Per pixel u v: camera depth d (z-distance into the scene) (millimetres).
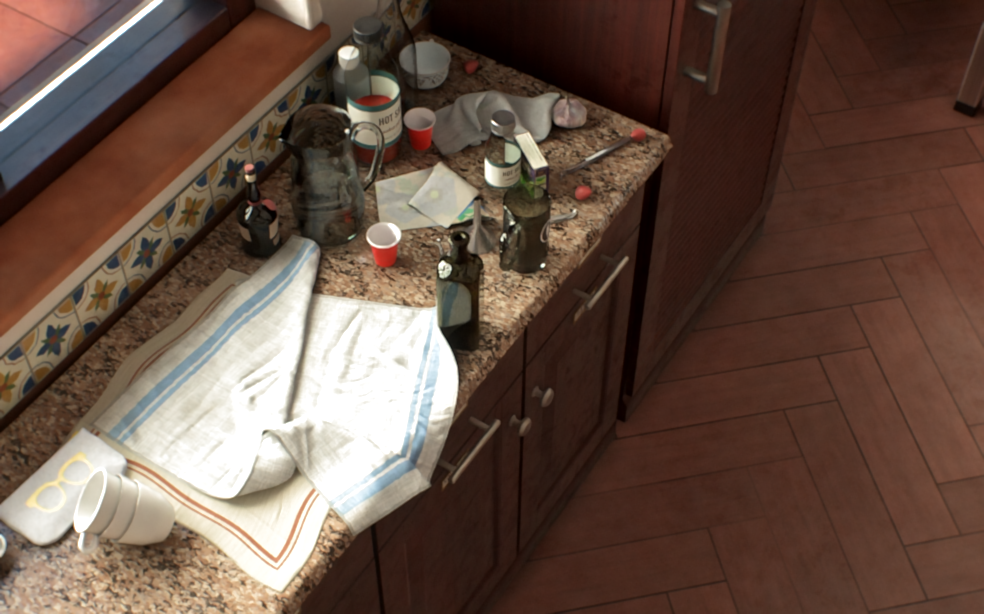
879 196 3566
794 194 3571
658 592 2877
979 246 3461
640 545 2945
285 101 2331
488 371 2122
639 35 2346
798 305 3346
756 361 3243
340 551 1930
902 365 3235
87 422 2044
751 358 3248
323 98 2430
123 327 2155
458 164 2371
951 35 3950
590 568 2912
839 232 3490
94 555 1911
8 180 2042
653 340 3003
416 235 2271
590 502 3010
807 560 2923
